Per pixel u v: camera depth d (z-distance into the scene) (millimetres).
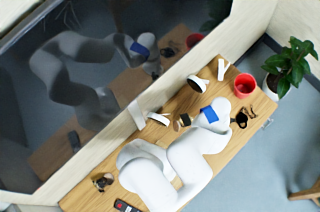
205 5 768
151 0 565
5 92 430
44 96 526
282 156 1748
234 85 1285
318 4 1359
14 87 441
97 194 1242
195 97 1375
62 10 407
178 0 643
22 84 453
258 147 1782
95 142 1075
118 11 514
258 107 1337
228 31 1316
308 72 1405
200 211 1669
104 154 1253
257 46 2041
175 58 888
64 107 610
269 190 1679
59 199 1229
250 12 1361
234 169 1745
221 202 1679
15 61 403
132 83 787
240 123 1311
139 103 1130
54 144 691
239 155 1774
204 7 773
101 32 523
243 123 1315
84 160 1122
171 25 710
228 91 1375
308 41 1377
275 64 1473
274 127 1820
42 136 620
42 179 778
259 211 1638
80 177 1232
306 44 1363
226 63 1429
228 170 1746
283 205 1636
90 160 1174
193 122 963
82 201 1233
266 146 1780
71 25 447
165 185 681
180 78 1286
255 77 1954
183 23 751
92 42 524
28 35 388
